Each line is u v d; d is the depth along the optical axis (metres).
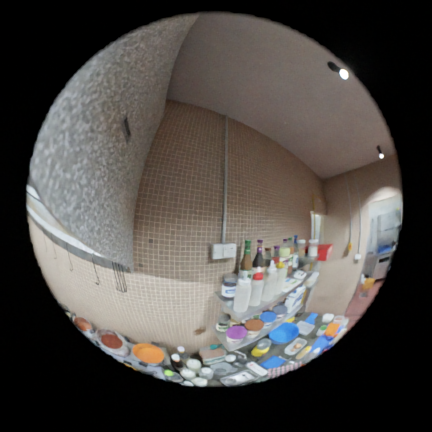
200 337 0.373
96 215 0.141
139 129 0.281
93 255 0.274
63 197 0.052
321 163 1.103
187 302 0.427
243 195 0.667
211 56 0.281
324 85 0.222
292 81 0.334
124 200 0.296
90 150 0.094
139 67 0.088
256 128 0.849
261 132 0.886
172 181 0.520
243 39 0.139
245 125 0.820
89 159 0.099
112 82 0.059
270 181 0.796
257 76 0.385
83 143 0.072
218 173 0.626
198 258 0.502
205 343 0.362
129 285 0.339
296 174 1.018
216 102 0.634
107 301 0.243
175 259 0.461
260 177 0.757
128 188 0.320
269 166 0.827
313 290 1.169
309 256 0.662
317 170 1.297
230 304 0.373
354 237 0.798
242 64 0.320
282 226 0.774
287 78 0.328
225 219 0.570
